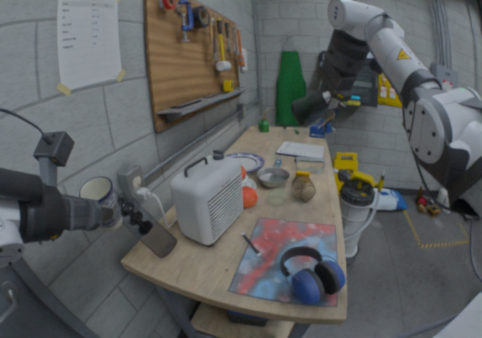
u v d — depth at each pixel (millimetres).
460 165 114
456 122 121
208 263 552
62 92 364
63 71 352
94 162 491
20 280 269
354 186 1328
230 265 541
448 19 941
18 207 150
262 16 1904
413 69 186
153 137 730
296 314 376
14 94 240
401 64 203
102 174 521
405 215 1735
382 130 1934
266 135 1607
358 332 825
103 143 517
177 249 605
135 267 528
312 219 689
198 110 988
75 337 382
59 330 333
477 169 89
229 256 573
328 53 374
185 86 856
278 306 405
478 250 811
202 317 924
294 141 1448
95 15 386
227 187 605
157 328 740
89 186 388
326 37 1776
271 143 1433
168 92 751
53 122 355
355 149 2145
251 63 1894
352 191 1292
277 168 995
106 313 482
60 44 320
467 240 1018
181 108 726
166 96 743
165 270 526
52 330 308
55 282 334
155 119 710
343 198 1318
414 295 884
